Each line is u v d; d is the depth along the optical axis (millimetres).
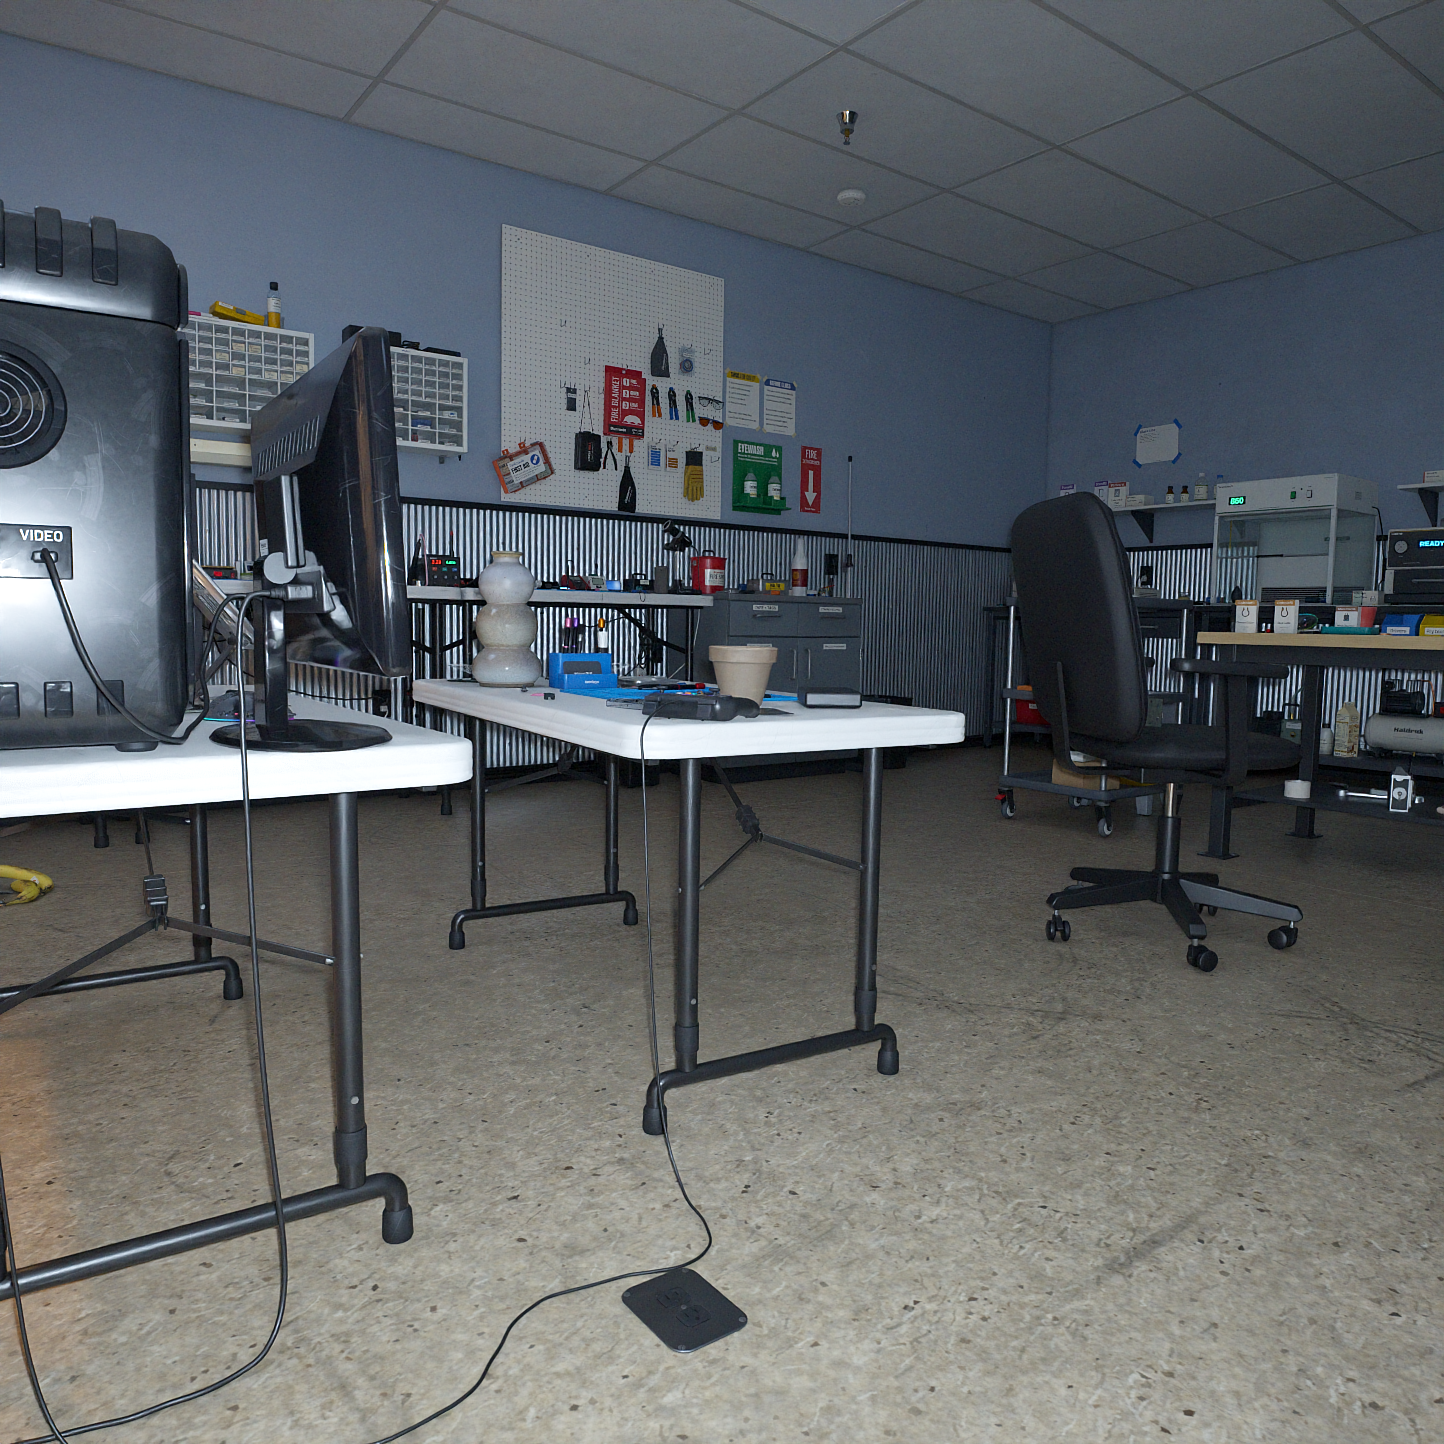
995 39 3586
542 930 2614
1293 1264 1254
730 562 5575
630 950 2466
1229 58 3650
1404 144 4243
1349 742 5088
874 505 6174
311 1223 1316
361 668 1049
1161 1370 1070
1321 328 5614
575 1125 1598
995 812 4396
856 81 3899
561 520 4973
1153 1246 1294
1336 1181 1448
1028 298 6468
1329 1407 1013
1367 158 4387
